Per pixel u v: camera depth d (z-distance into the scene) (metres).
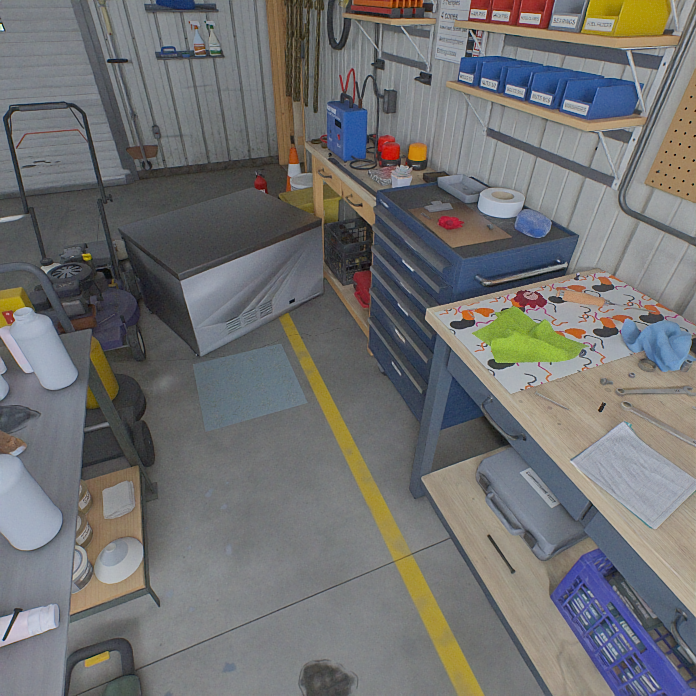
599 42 1.040
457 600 1.475
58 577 0.769
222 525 1.675
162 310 2.496
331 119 2.258
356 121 2.137
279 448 1.954
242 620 1.425
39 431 1.018
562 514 1.429
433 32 1.925
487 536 1.477
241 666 1.329
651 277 1.272
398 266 1.717
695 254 1.147
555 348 1.062
